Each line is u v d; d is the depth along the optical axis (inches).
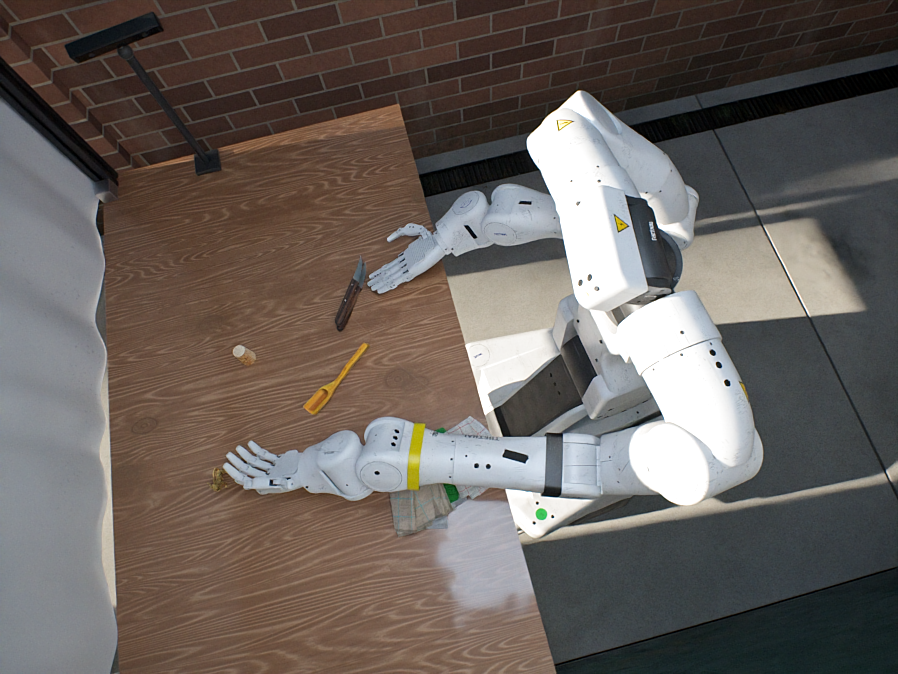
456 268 81.65
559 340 43.55
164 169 53.54
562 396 46.14
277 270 49.00
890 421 70.79
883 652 40.93
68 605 36.06
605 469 30.68
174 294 48.71
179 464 43.45
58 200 46.59
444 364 45.18
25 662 31.34
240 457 43.40
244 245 50.07
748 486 69.00
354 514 41.47
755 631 55.50
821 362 73.96
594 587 65.97
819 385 72.91
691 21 75.74
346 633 38.69
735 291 78.14
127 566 40.97
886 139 85.68
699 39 79.22
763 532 67.06
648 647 60.45
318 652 38.36
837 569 65.17
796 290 77.81
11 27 54.36
